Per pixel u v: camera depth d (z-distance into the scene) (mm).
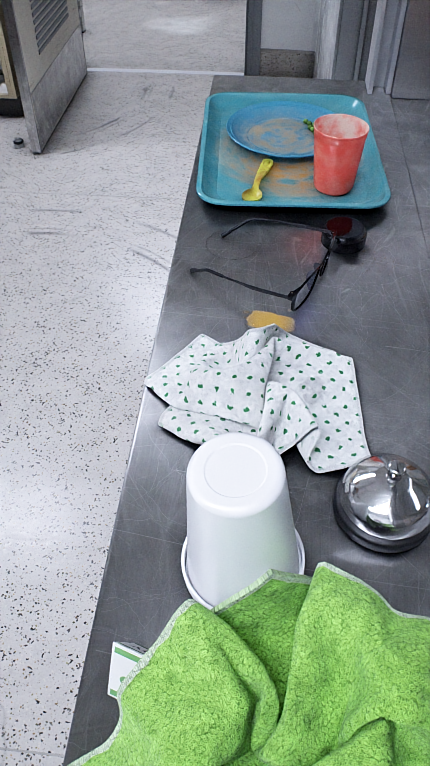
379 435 609
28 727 1263
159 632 481
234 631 424
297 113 1053
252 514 387
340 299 745
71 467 1696
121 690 410
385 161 966
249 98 1085
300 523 545
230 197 886
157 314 2112
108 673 460
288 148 977
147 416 624
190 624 412
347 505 525
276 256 801
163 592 502
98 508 1612
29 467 1696
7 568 1499
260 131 1015
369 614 436
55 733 1257
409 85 1104
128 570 515
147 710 396
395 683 392
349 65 2159
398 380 658
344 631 436
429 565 518
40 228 2449
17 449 1736
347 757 371
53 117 2956
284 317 722
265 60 3336
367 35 2084
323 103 1082
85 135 2968
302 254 804
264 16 3183
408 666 400
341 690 426
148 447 599
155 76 3436
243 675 414
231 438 419
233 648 416
